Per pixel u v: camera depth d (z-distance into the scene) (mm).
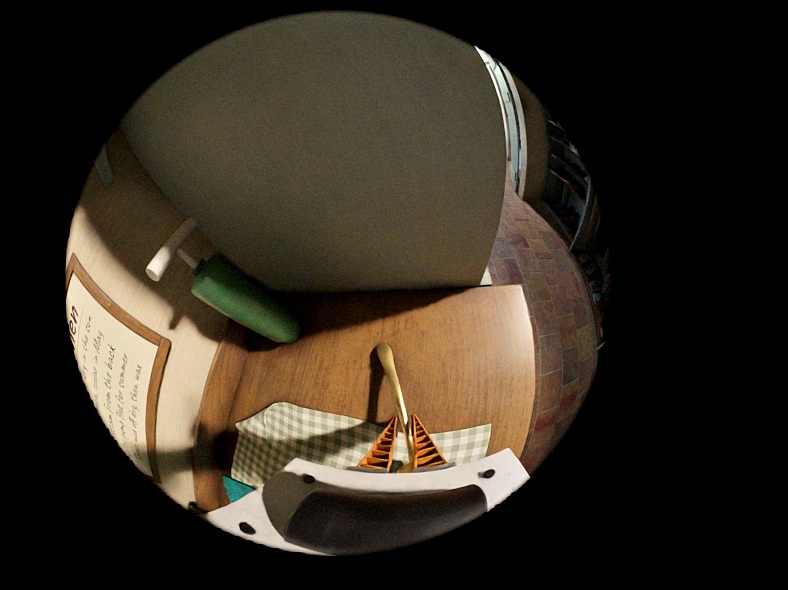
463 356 154
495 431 77
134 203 112
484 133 54
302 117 83
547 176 517
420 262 191
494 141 54
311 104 73
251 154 114
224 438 195
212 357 258
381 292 262
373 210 149
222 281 161
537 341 495
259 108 74
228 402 237
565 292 432
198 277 149
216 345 272
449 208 121
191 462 106
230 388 251
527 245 812
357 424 159
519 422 62
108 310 73
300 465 55
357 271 239
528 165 644
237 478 124
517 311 139
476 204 106
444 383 148
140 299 142
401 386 170
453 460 81
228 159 118
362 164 112
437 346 178
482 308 171
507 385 102
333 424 169
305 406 200
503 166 66
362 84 55
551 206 657
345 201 148
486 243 133
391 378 166
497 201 93
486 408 102
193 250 240
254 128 91
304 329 284
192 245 238
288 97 68
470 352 152
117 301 97
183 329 213
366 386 188
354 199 143
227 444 185
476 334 159
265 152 113
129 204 102
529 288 683
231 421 220
